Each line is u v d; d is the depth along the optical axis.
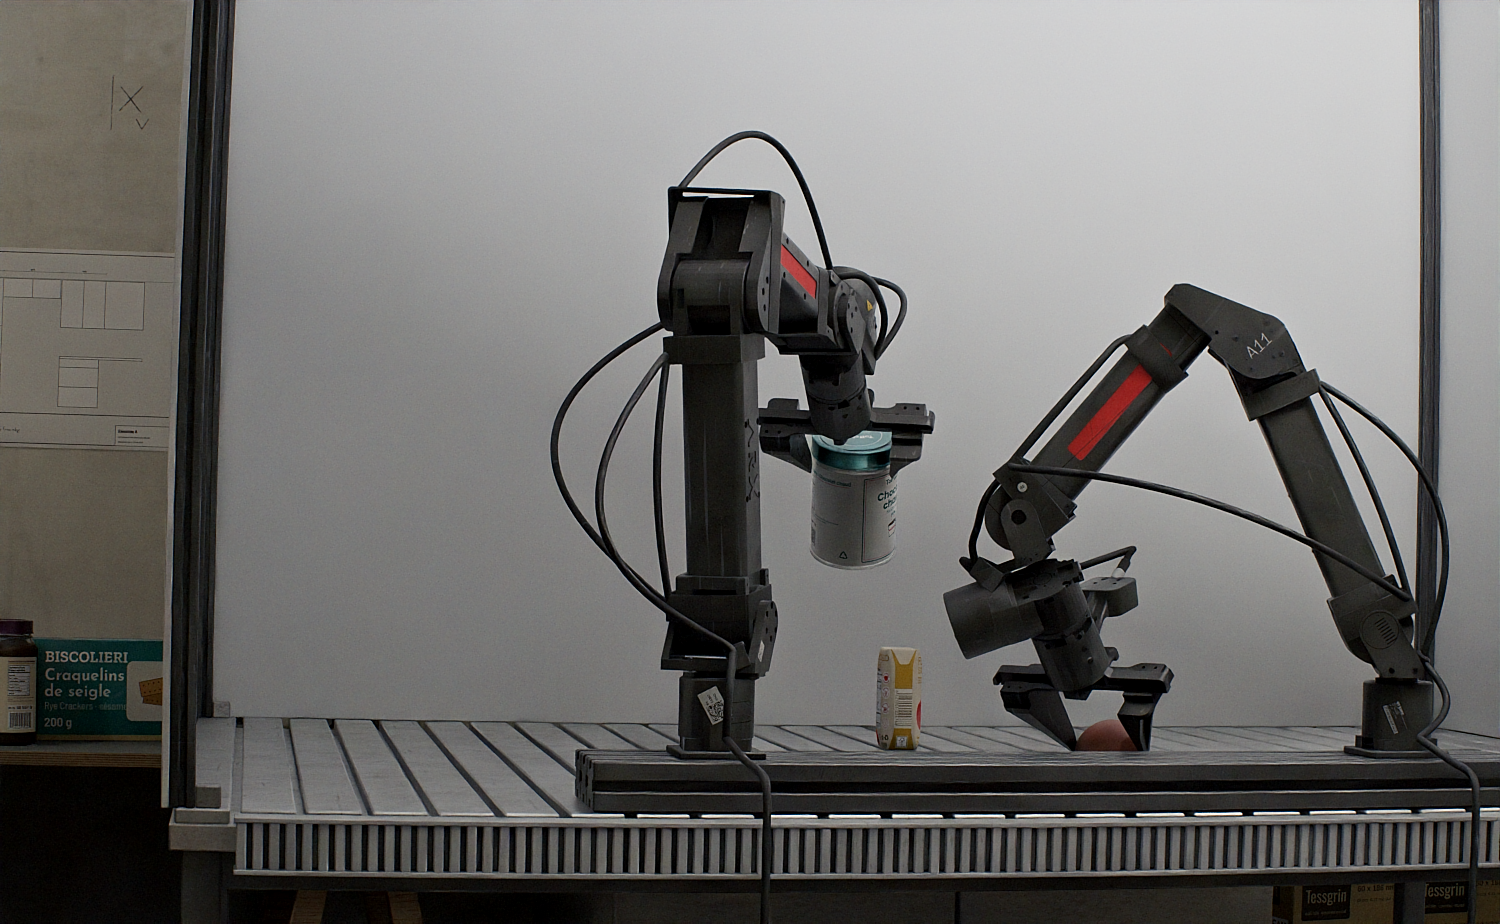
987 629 2.306
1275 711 3.201
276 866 1.999
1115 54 3.182
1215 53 3.205
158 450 3.696
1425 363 3.227
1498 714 3.040
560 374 3.051
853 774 2.125
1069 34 3.172
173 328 2.023
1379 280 3.238
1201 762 2.184
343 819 2.009
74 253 3.675
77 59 3.681
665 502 3.070
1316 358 3.220
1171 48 3.195
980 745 2.849
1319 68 3.230
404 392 3.018
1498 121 3.077
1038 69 3.163
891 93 3.130
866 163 3.122
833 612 3.103
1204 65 3.202
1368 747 2.283
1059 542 3.155
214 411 2.959
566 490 2.247
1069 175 3.167
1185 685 3.180
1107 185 3.176
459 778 2.337
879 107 3.127
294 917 3.237
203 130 2.035
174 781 2.016
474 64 3.041
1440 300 3.232
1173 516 3.182
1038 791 2.160
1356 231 3.234
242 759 2.462
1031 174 3.159
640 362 3.068
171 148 3.710
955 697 3.128
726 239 2.185
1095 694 3.159
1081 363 3.165
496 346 3.039
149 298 3.698
